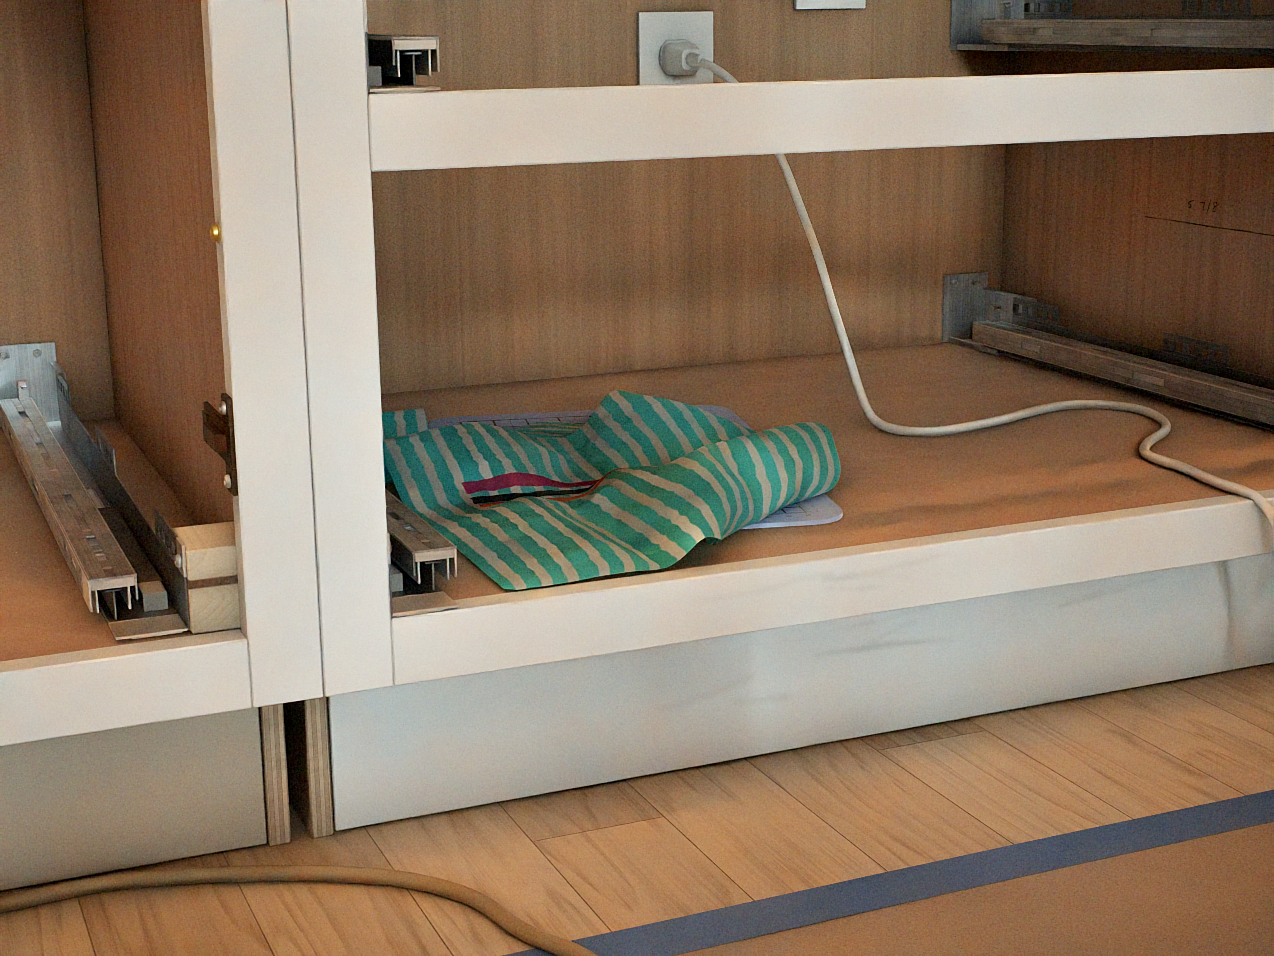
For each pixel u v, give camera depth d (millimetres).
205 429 975
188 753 1049
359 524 979
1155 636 1308
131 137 1281
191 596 972
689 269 1682
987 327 1729
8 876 1024
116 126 1340
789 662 1193
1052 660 1276
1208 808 1117
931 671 1238
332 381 957
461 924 986
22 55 1424
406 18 1533
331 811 1091
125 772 1037
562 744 1141
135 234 1310
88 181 1462
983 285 1806
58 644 967
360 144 936
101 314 1488
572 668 1133
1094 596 1279
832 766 1186
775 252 1712
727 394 1574
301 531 968
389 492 1151
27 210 1449
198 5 1014
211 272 1060
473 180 1585
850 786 1155
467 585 1058
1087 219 1681
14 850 1022
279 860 1063
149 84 1189
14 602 1037
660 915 994
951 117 1066
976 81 1068
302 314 944
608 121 985
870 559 1109
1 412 1419
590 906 1004
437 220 1580
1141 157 1603
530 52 1580
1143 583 1293
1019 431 1425
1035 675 1273
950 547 1130
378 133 939
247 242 925
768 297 1719
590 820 1111
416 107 943
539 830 1098
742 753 1194
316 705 1073
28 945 969
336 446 965
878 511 1204
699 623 1073
